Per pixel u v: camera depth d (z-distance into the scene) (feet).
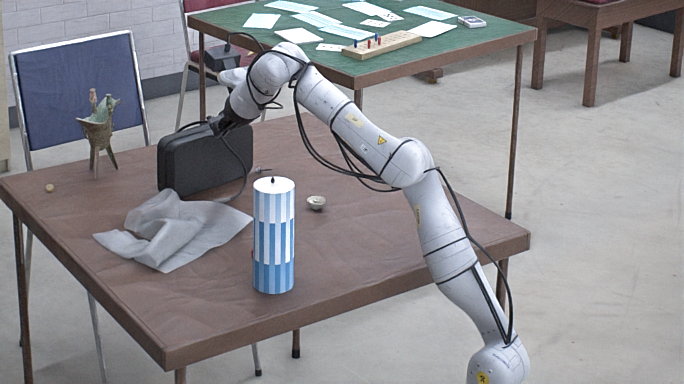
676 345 10.907
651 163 15.297
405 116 16.844
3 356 10.465
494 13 19.870
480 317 7.057
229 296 6.936
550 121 16.770
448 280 6.971
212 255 7.444
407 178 7.017
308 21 12.890
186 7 14.709
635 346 10.882
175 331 6.534
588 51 17.199
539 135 16.216
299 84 7.317
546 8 17.682
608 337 11.033
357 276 7.217
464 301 7.012
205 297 6.917
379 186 8.568
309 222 7.951
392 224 7.949
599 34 17.110
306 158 9.060
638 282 12.109
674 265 12.493
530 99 17.686
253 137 9.466
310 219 7.997
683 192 14.395
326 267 7.323
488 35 12.524
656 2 17.948
